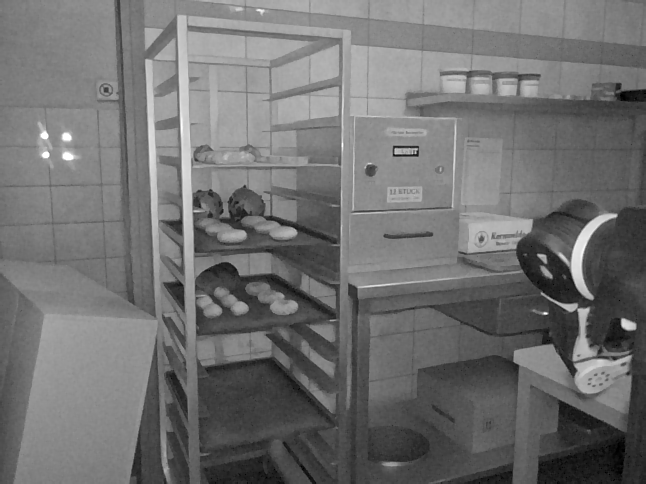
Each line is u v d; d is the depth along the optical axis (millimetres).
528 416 1456
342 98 1608
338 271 1694
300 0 2207
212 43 2104
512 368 2460
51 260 3153
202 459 2206
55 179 3105
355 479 1855
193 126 2119
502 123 2653
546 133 2760
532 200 2785
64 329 1755
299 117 2272
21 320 1929
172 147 2103
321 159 1737
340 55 1602
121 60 2028
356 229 1873
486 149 2637
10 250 3069
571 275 680
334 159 1654
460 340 2736
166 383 2086
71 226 3168
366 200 1893
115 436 1891
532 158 2749
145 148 2058
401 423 2400
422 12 2416
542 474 2401
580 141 2849
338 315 1711
